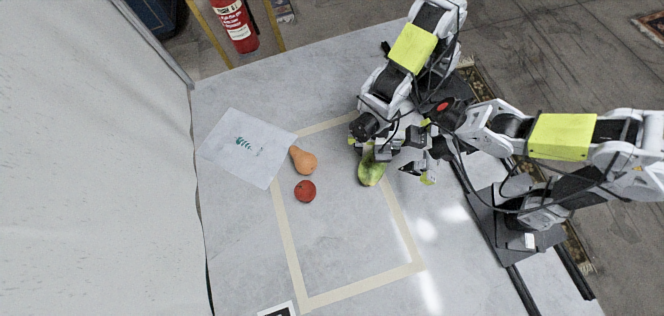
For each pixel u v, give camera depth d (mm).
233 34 1214
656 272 1278
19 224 271
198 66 2222
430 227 643
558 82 1844
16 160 294
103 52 515
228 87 890
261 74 900
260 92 866
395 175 707
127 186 482
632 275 1287
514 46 2020
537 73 1892
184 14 2578
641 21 2043
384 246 635
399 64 469
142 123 581
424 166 528
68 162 370
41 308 269
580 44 1982
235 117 832
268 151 769
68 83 405
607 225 1408
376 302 586
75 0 469
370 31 943
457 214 650
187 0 1124
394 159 726
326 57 906
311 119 804
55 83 380
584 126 319
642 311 1213
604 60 1898
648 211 1413
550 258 586
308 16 2361
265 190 721
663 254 1310
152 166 571
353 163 732
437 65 680
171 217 577
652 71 1821
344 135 771
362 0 2397
